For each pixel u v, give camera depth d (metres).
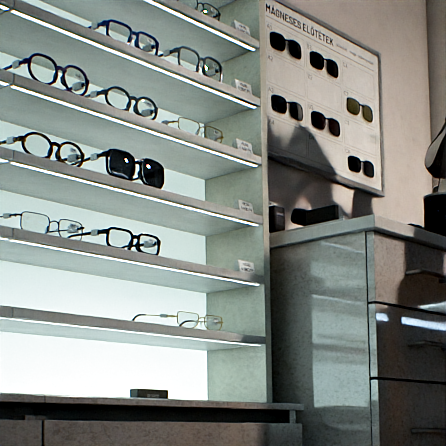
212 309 1.965
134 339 1.737
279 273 1.956
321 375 1.873
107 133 1.695
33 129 1.666
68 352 1.693
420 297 1.932
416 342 1.870
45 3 1.711
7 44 1.599
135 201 1.700
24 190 1.614
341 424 1.835
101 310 1.759
